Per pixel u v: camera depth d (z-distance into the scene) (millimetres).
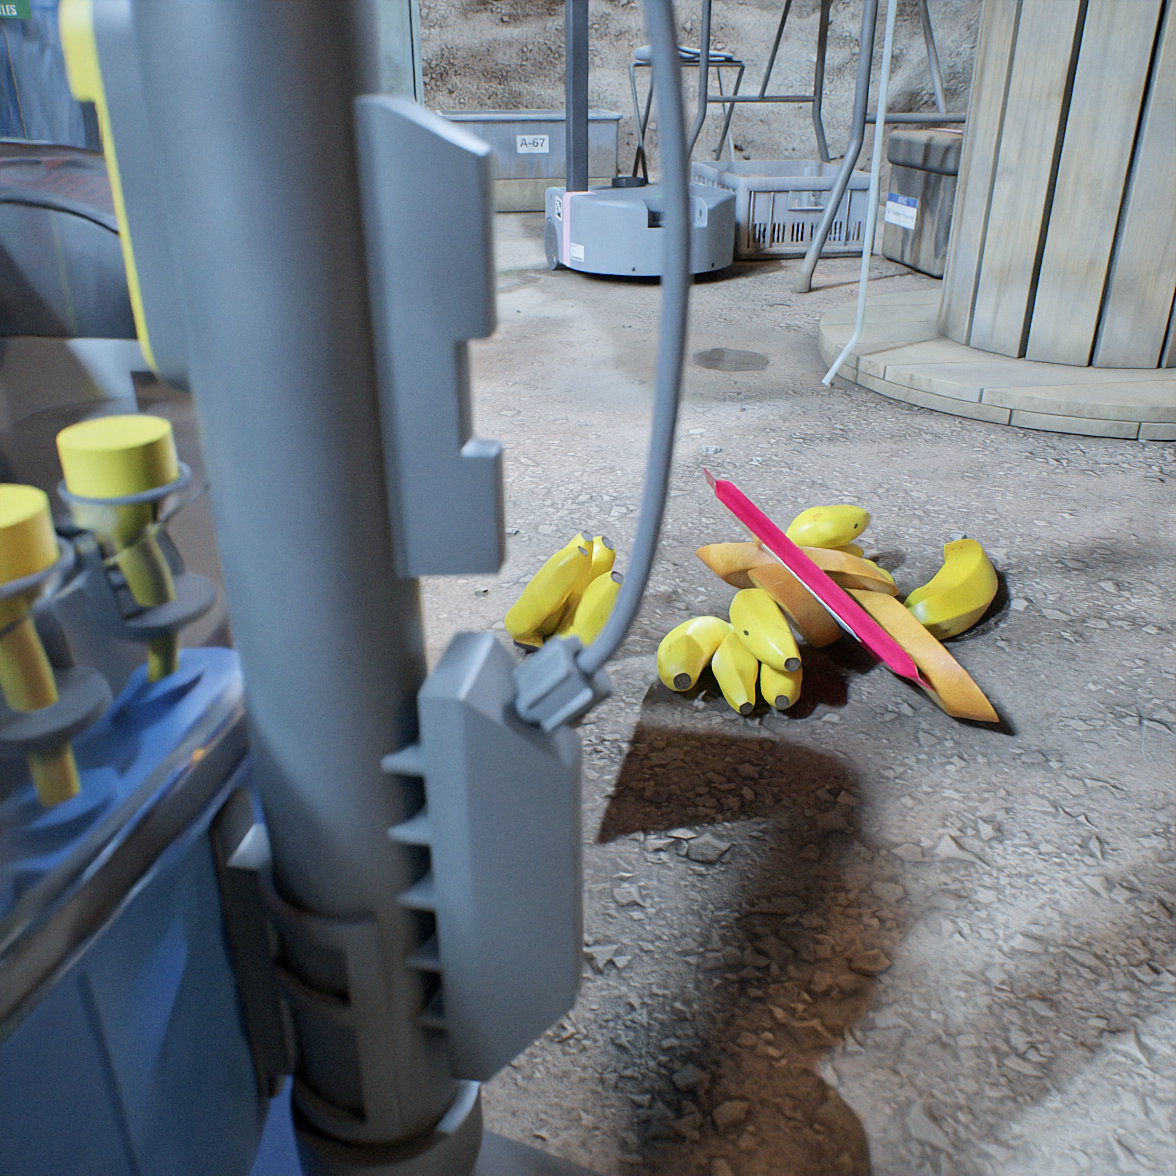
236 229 174
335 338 185
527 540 986
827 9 2907
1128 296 1339
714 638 760
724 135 3401
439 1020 252
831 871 583
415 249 183
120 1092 222
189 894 242
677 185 176
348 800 223
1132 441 1247
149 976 229
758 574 707
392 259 184
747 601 723
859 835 610
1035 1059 474
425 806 237
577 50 2027
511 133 3030
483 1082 258
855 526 874
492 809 225
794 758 678
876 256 2425
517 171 3076
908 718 718
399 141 176
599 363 1559
